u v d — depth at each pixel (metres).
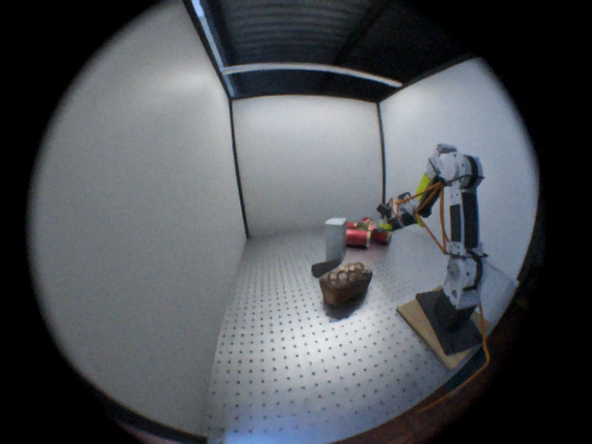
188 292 0.253
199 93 0.341
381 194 1.066
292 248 0.810
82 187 0.072
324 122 0.870
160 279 0.184
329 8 0.339
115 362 0.066
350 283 0.371
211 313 0.325
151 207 0.185
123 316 0.102
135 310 0.122
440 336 0.203
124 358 0.079
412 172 0.754
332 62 0.892
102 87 0.060
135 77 0.104
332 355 0.263
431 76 0.379
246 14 0.364
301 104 0.818
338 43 0.662
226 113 0.698
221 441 0.095
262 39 0.596
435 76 0.358
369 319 0.335
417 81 0.470
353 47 0.626
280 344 0.306
